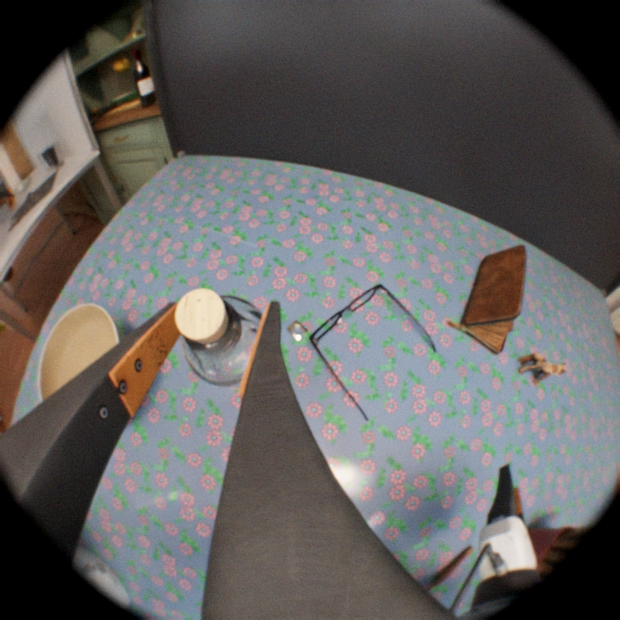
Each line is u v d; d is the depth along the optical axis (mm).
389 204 545
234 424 318
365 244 479
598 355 371
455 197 537
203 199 536
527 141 326
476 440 308
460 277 455
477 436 311
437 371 364
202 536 229
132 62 723
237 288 422
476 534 225
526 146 337
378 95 393
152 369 74
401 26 238
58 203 1476
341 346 381
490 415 326
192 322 70
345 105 436
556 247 489
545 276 481
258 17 267
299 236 482
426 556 217
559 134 262
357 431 321
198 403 328
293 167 604
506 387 348
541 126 277
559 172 331
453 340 390
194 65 381
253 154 613
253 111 495
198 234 481
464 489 270
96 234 1530
